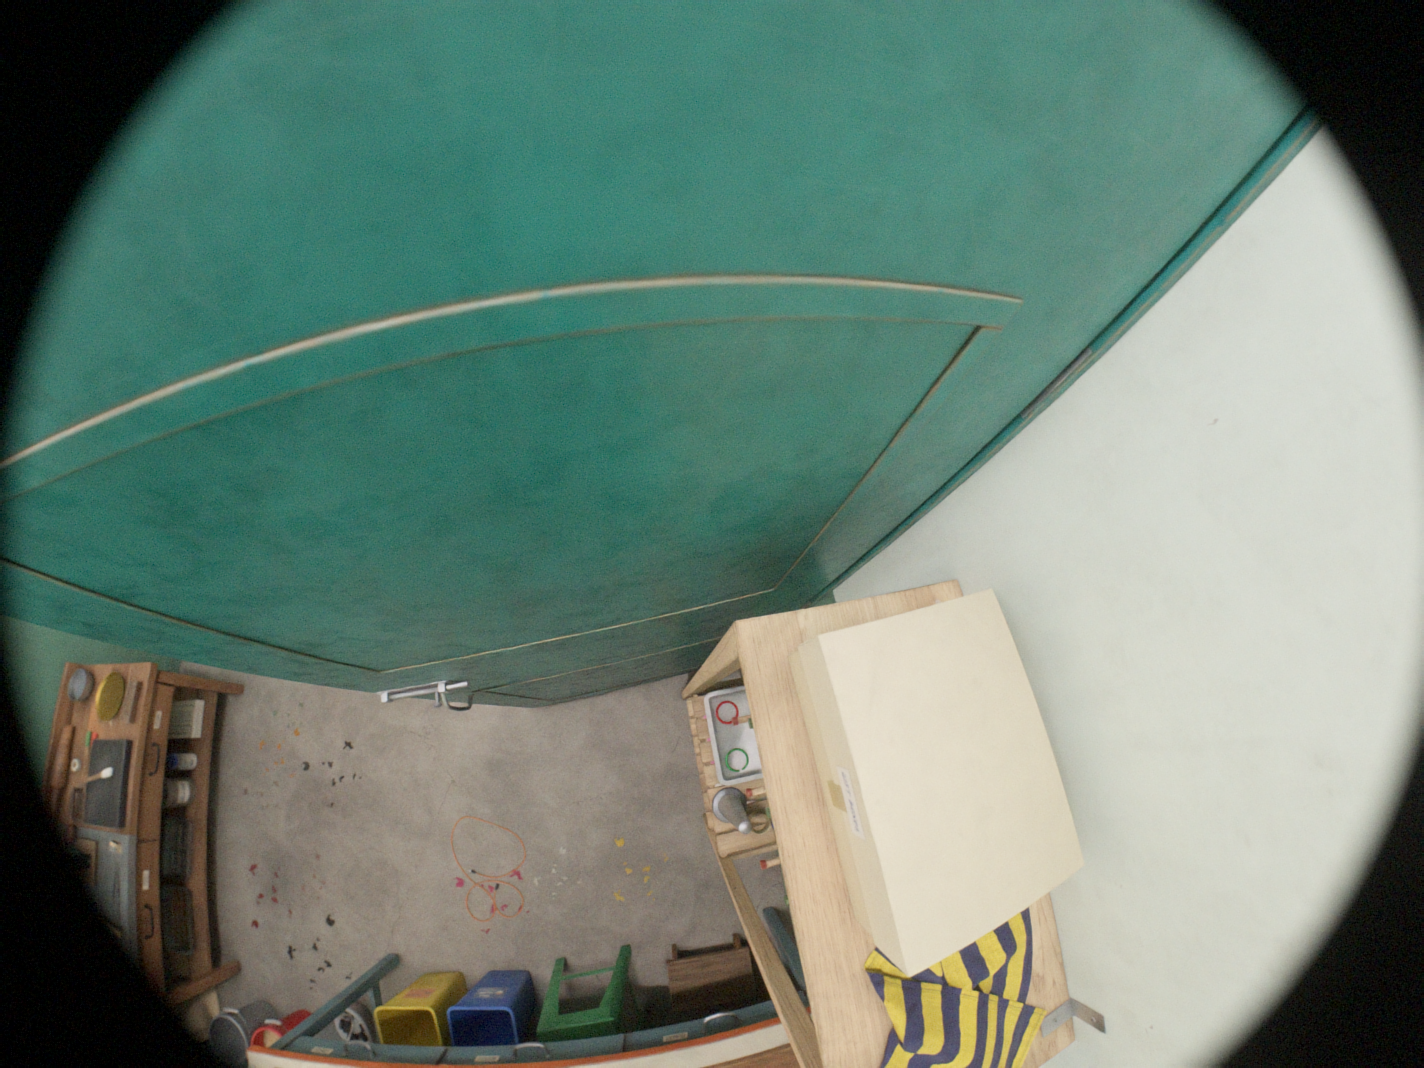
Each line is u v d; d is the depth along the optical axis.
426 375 0.148
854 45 0.080
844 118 0.101
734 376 0.208
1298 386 0.131
